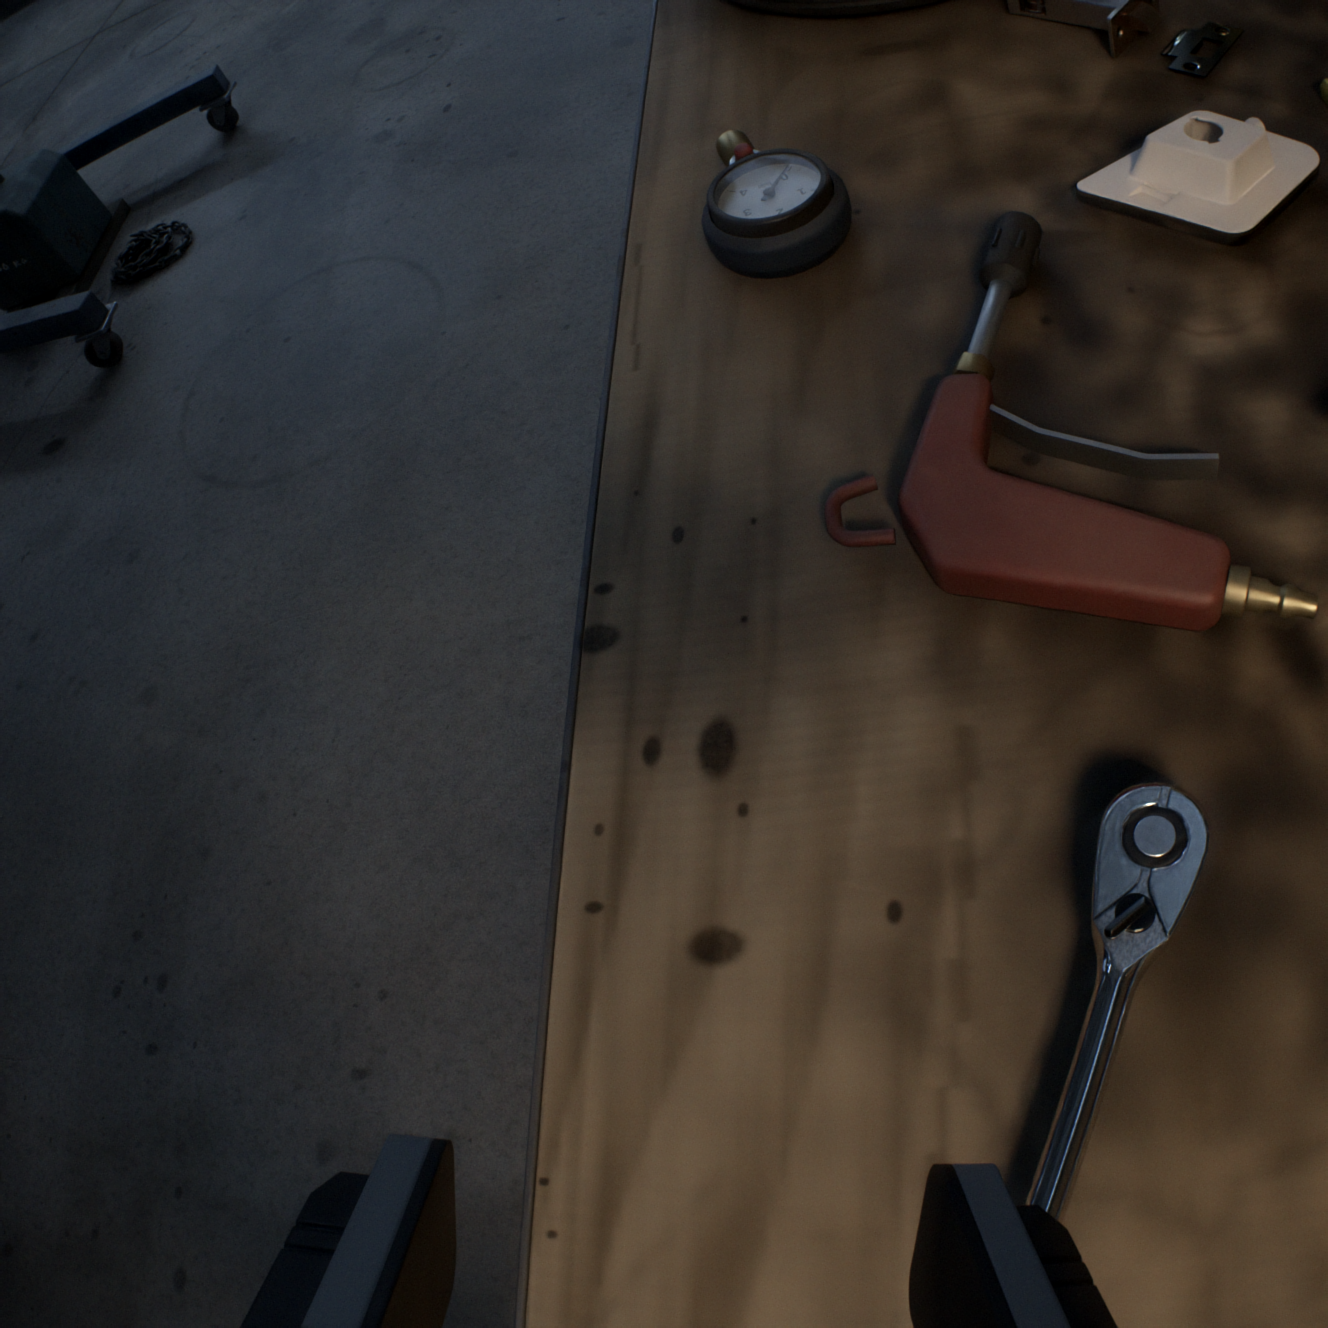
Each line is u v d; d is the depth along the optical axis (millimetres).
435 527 1720
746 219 465
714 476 443
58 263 2429
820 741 376
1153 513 377
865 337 455
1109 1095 295
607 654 418
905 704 373
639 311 503
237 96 2837
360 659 1640
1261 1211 266
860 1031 327
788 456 437
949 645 377
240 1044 1396
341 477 1846
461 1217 1205
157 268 2434
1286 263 411
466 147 2257
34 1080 1466
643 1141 330
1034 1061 307
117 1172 1356
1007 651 370
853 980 335
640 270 517
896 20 568
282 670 1679
